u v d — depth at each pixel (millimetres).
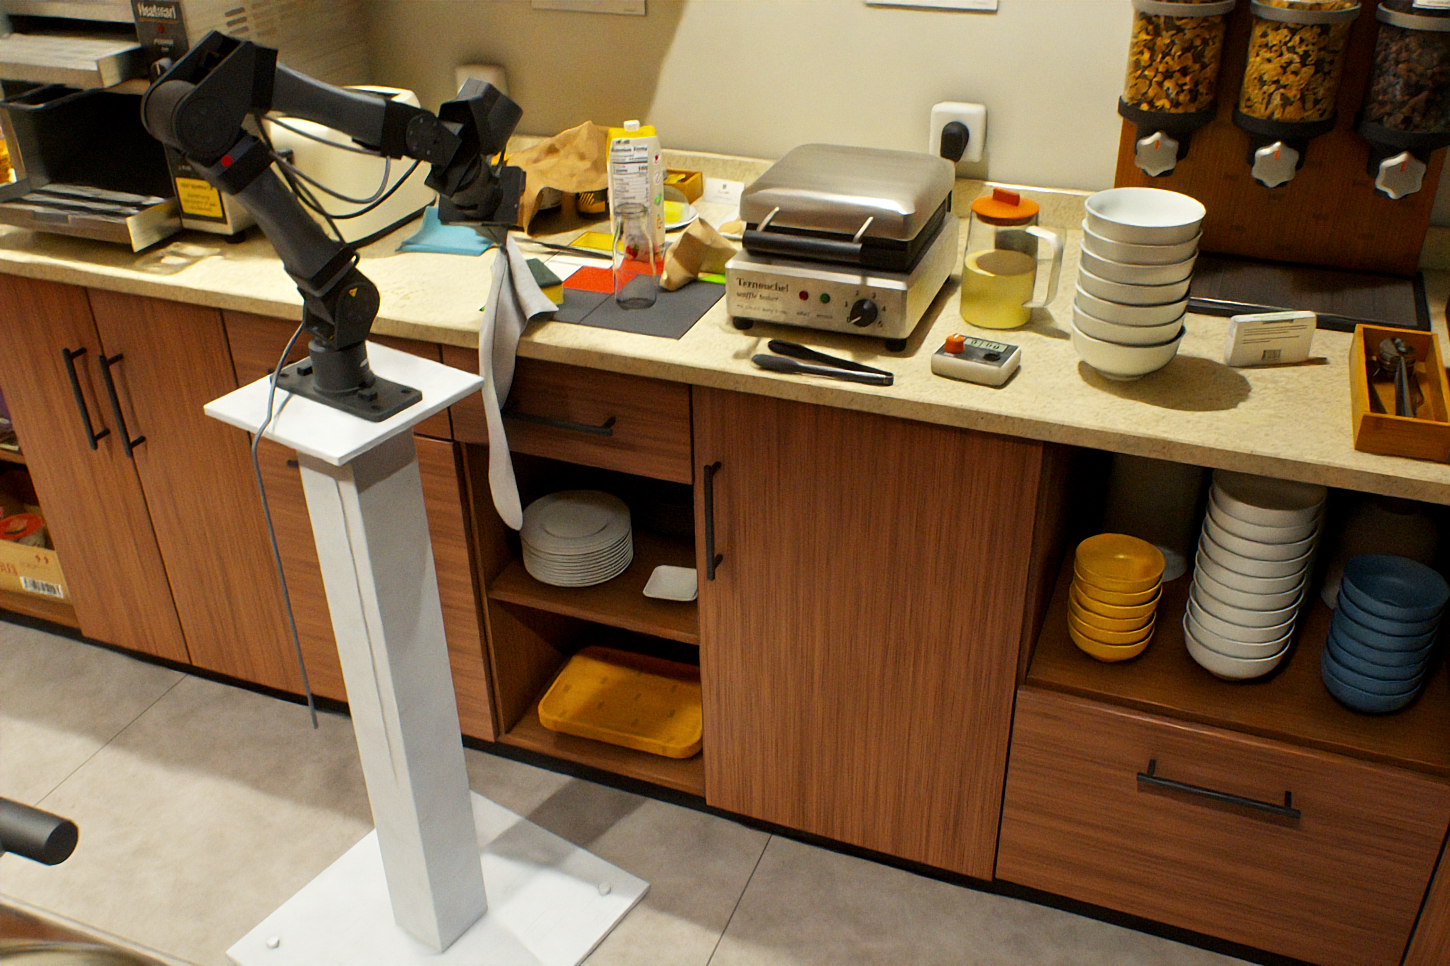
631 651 2370
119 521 2318
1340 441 1487
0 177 2330
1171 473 1874
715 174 2261
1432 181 1783
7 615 2715
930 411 1596
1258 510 1601
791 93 2159
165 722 2452
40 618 2676
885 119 2122
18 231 2162
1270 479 1708
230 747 2390
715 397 1731
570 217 2173
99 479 2282
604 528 2075
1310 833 1718
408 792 1814
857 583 1792
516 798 2266
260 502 2158
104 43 2026
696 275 1926
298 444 1470
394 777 1818
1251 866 1778
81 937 435
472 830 1949
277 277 1969
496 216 1645
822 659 1879
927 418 1602
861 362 1684
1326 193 1839
